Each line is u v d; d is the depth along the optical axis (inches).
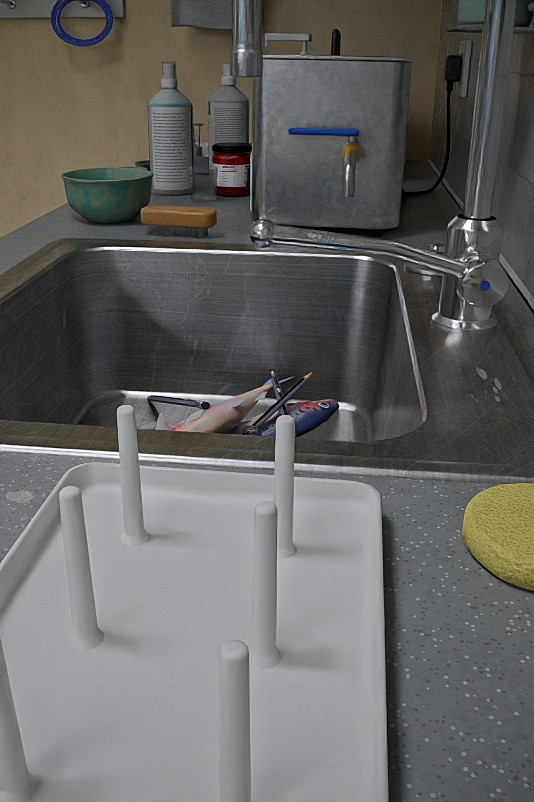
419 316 26.71
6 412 28.28
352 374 36.38
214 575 13.26
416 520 15.19
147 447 17.50
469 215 24.19
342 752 9.88
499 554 13.26
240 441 17.97
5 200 74.06
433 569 13.74
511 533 13.69
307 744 10.00
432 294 29.19
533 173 29.45
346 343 36.00
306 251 35.20
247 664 7.89
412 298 28.67
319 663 11.36
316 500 15.32
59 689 10.80
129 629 11.97
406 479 16.65
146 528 14.53
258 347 36.55
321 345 36.20
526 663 11.60
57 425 18.59
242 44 22.70
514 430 18.68
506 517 14.17
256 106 36.35
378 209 37.45
